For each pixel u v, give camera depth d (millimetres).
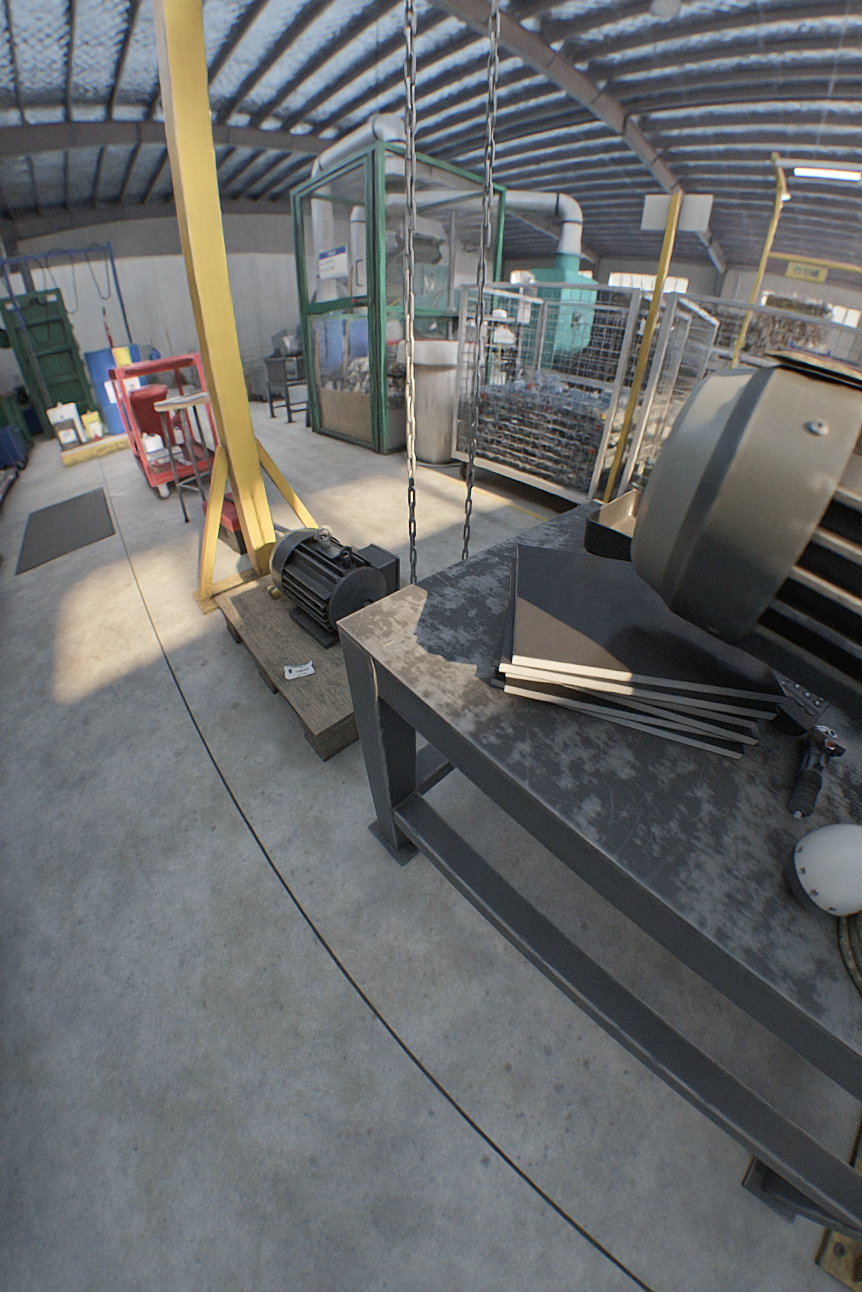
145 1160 320
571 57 5262
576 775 270
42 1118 320
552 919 676
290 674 963
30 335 3633
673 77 5227
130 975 533
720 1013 511
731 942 177
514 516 2046
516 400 1887
